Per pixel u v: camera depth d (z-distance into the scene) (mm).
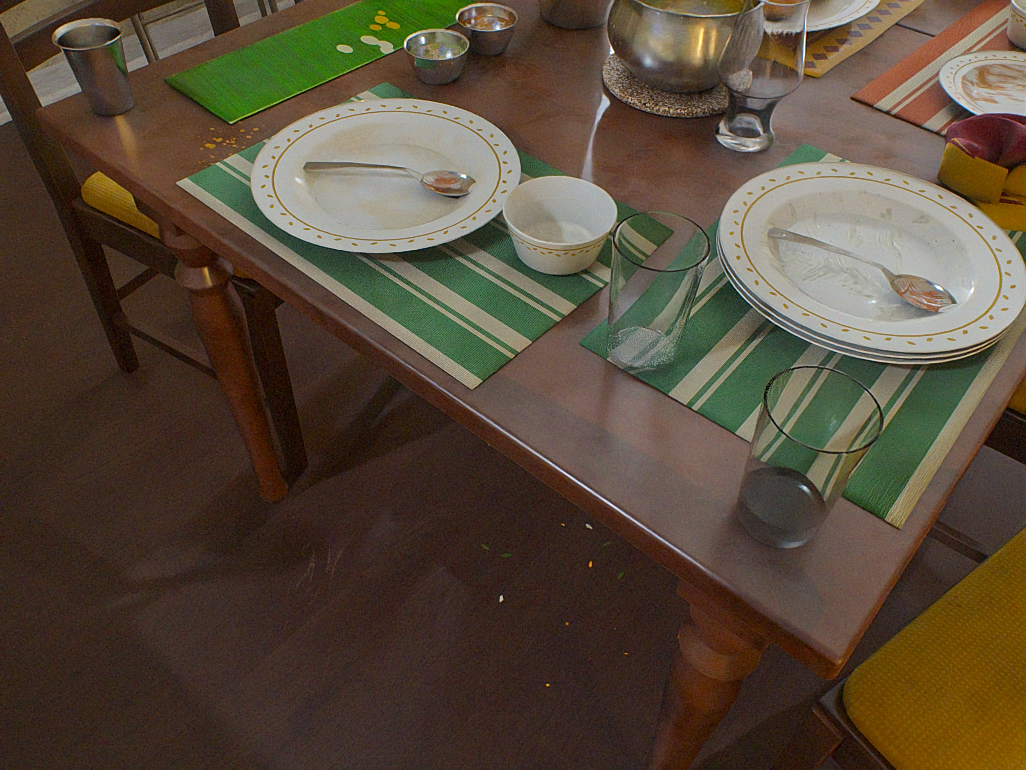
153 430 1639
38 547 1462
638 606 1414
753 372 723
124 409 1673
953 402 706
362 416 1675
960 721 822
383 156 919
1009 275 761
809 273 784
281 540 1483
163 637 1359
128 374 1735
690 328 758
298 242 826
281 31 1120
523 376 716
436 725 1276
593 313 770
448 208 859
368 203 862
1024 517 1551
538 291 786
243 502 1534
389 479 1575
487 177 871
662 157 942
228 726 1268
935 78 1073
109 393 1700
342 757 1242
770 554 606
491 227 848
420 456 1612
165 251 1332
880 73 1082
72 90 2449
